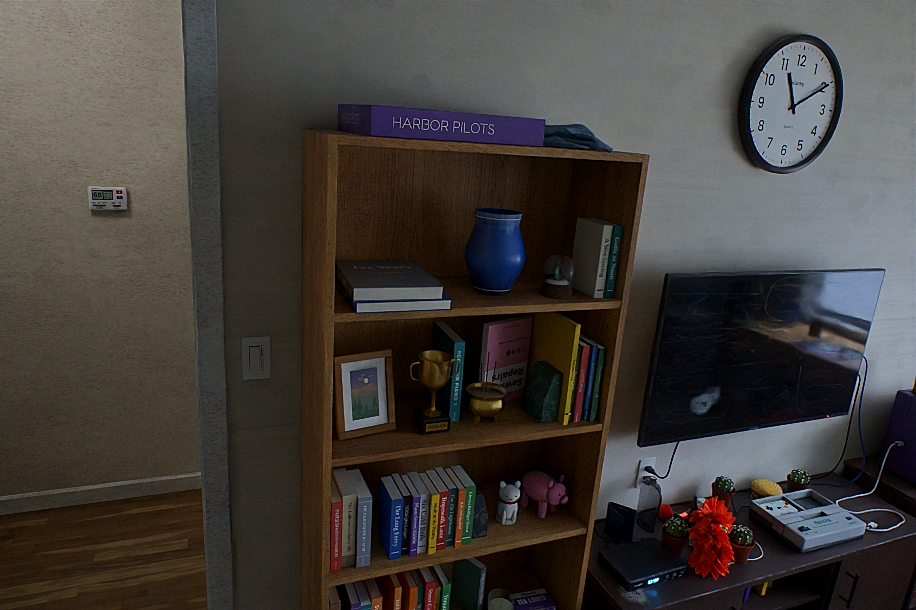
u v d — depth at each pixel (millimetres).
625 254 1579
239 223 1487
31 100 2421
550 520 1805
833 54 1984
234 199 1468
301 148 1493
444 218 1671
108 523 2792
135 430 2920
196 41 1335
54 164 2509
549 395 1658
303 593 1778
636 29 1738
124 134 2572
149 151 2624
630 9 1714
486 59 1602
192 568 2563
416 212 1637
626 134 1820
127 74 2518
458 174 1652
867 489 2600
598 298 1610
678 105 1860
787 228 2170
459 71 1584
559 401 1677
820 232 2238
